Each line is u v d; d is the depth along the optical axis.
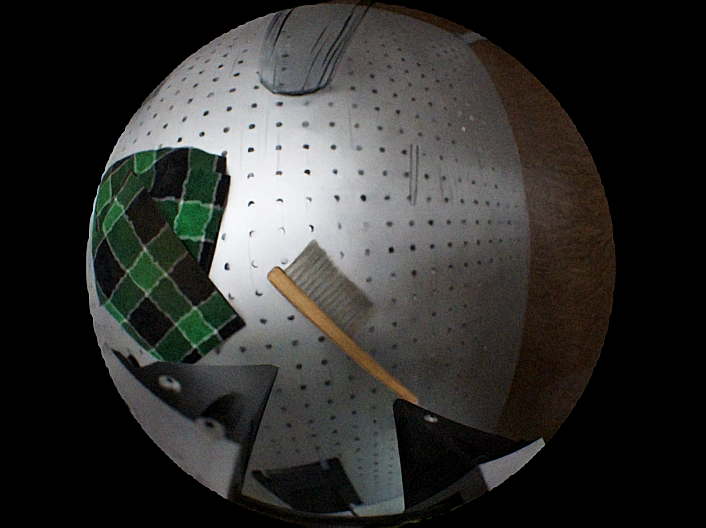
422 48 0.228
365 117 0.214
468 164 0.259
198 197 0.158
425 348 0.260
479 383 0.305
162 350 0.158
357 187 0.218
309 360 0.218
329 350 0.223
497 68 0.241
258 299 0.199
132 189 0.118
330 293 0.212
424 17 0.199
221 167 0.167
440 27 0.233
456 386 0.287
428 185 0.242
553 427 0.182
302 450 0.224
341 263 0.220
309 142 0.200
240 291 0.194
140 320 0.140
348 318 0.212
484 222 0.274
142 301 0.140
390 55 0.214
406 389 0.240
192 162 0.156
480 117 0.265
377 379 0.244
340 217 0.216
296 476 0.214
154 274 0.141
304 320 0.214
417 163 0.234
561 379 0.224
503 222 0.287
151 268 0.138
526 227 0.310
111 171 0.104
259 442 0.207
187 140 0.162
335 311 0.210
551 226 0.264
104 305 0.109
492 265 0.285
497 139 0.278
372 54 0.207
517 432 0.290
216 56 0.146
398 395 0.239
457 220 0.258
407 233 0.238
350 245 0.221
